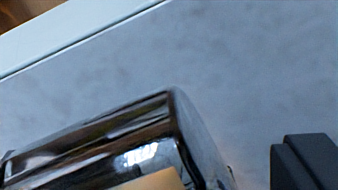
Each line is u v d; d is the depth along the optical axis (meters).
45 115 0.110
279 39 0.096
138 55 0.101
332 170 0.069
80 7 0.119
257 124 0.103
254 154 0.106
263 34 0.096
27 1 0.847
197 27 0.097
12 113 0.111
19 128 0.112
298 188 0.069
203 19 0.096
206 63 0.100
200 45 0.098
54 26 0.117
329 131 0.102
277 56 0.097
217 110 0.103
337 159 0.072
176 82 0.102
